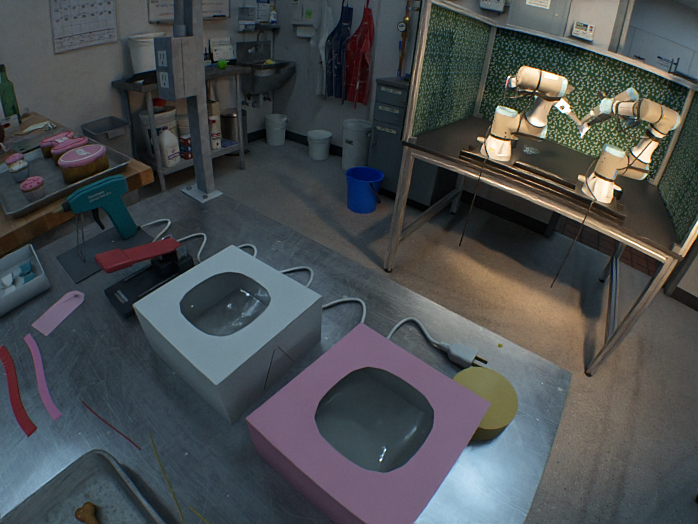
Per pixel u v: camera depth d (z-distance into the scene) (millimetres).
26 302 408
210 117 2498
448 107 1841
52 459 251
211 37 2620
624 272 2239
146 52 1999
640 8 4260
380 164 2575
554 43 1691
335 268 548
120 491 247
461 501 281
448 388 302
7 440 248
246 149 3275
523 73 1048
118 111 2279
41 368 330
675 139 1468
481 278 2029
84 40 1780
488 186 2640
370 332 350
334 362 317
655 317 1849
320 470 234
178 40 484
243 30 2767
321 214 2452
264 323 346
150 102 1992
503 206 2634
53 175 712
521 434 340
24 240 544
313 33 2818
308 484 242
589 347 1626
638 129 1615
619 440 1181
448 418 277
